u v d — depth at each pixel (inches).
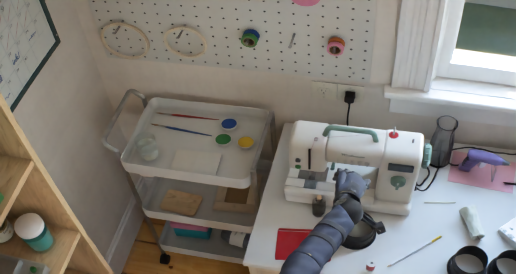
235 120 81.73
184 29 70.86
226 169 76.80
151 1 69.56
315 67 73.05
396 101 75.02
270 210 73.08
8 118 44.02
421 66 69.08
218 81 80.34
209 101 84.25
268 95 80.53
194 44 74.20
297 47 70.93
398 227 70.13
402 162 64.16
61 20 71.39
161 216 85.94
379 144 64.91
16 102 63.84
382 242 68.91
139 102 87.92
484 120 74.09
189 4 68.79
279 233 70.64
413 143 64.68
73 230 58.96
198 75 80.19
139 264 101.56
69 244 57.82
